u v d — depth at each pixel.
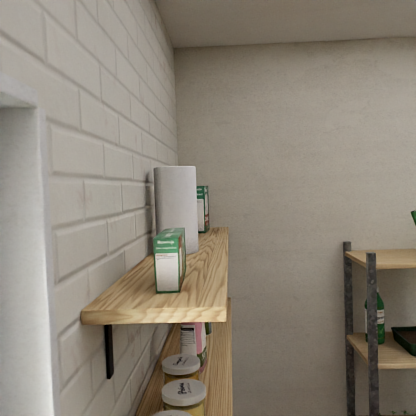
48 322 0.508
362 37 1.787
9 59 0.436
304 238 1.851
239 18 1.541
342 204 1.839
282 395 1.883
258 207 1.852
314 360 1.872
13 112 0.499
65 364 0.553
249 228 1.857
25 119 0.499
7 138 0.501
